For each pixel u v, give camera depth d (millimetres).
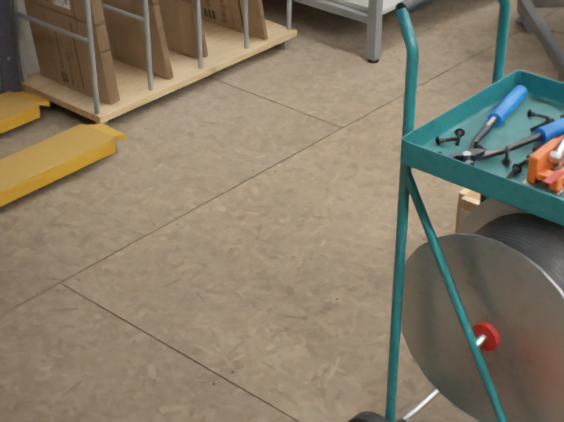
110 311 2992
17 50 4015
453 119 2156
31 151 3571
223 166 3658
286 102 4057
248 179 3590
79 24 3748
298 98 4085
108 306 3010
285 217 3390
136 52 4080
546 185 1982
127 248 3249
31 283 3103
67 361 2815
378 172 3620
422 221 2133
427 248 2226
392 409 2408
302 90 4141
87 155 3579
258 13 4273
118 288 3081
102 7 4067
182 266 3170
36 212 3420
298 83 4193
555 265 2144
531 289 2092
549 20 4707
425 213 2130
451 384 2332
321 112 3988
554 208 1868
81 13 3709
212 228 3339
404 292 2317
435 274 2239
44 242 3278
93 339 2890
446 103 4045
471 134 2147
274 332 2911
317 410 2656
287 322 2947
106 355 2834
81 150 3576
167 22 4197
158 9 3881
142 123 3921
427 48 4464
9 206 3451
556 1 4619
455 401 2344
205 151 3745
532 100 2271
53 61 3972
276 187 3542
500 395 2251
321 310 2991
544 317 2097
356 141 3801
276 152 3737
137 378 2758
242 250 3238
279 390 2718
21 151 3572
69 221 3376
